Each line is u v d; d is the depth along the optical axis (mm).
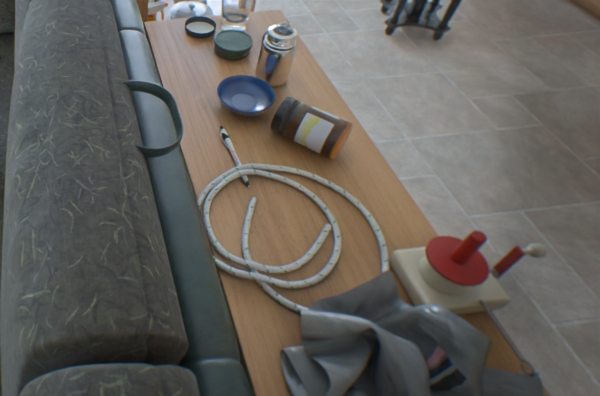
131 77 750
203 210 776
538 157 1610
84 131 526
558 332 1210
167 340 385
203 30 1144
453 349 547
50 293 394
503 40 2075
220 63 1056
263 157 858
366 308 636
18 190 494
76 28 669
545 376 1140
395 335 614
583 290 1282
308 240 735
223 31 1091
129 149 524
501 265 655
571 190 1511
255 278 679
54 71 600
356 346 576
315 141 824
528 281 1307
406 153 1647
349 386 536
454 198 1509
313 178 812
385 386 551
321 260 711
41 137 528
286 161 849
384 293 632
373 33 2153
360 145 868
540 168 1577
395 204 775
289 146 874
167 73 1039
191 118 936
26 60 638
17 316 405
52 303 388
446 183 1550
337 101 953
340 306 632
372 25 2197
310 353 591
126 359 384
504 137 1680
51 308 385
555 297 1272
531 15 2199
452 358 547
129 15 881
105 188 472
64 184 470
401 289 674
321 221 758
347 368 543
